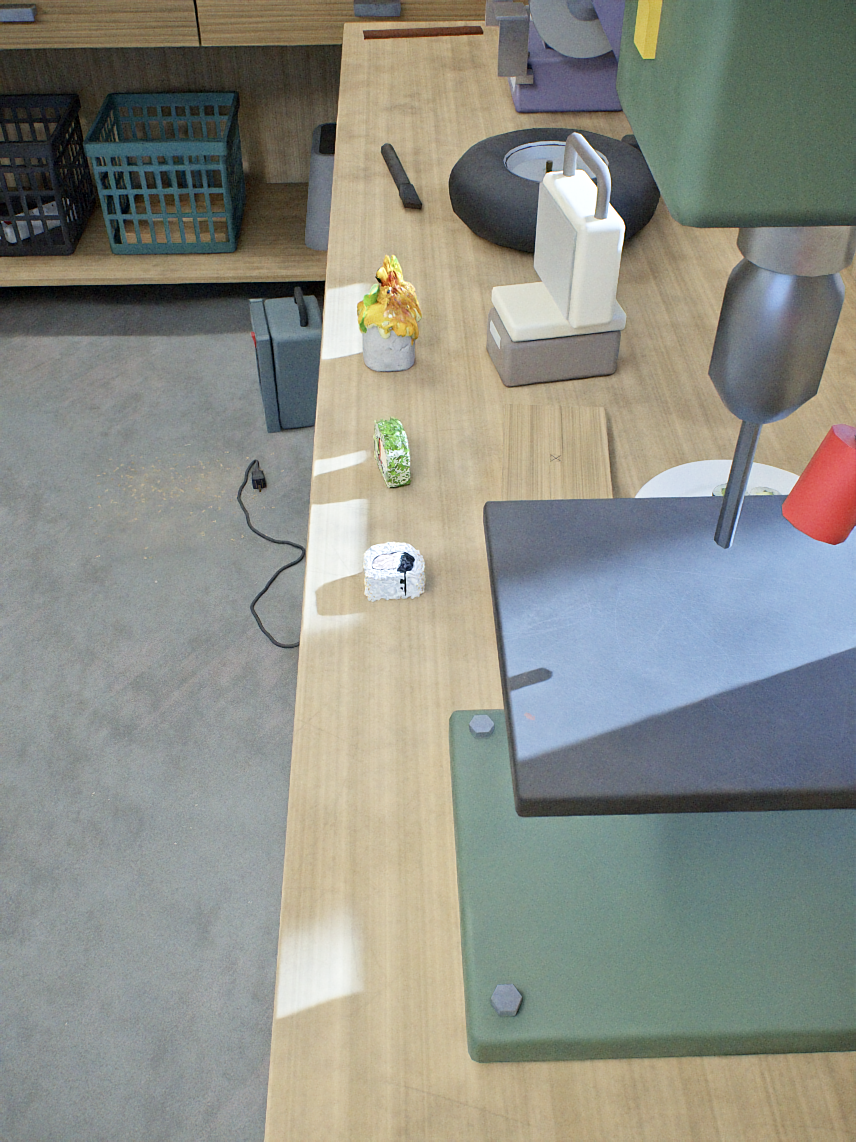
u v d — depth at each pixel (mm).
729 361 396
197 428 2453
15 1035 1439
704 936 588
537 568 531
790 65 283
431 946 617
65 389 2572
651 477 933
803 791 435
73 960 1516
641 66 343
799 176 303
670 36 307
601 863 621
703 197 307
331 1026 583
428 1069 566
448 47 1770
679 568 531
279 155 2974
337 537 877
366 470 942
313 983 601
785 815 645
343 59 1729
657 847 629
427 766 709
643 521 557
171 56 2793
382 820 679
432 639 793
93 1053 1421
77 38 2194
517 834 636
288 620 2004
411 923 627
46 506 2251
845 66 284
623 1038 551
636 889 609
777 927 592
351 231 1281
